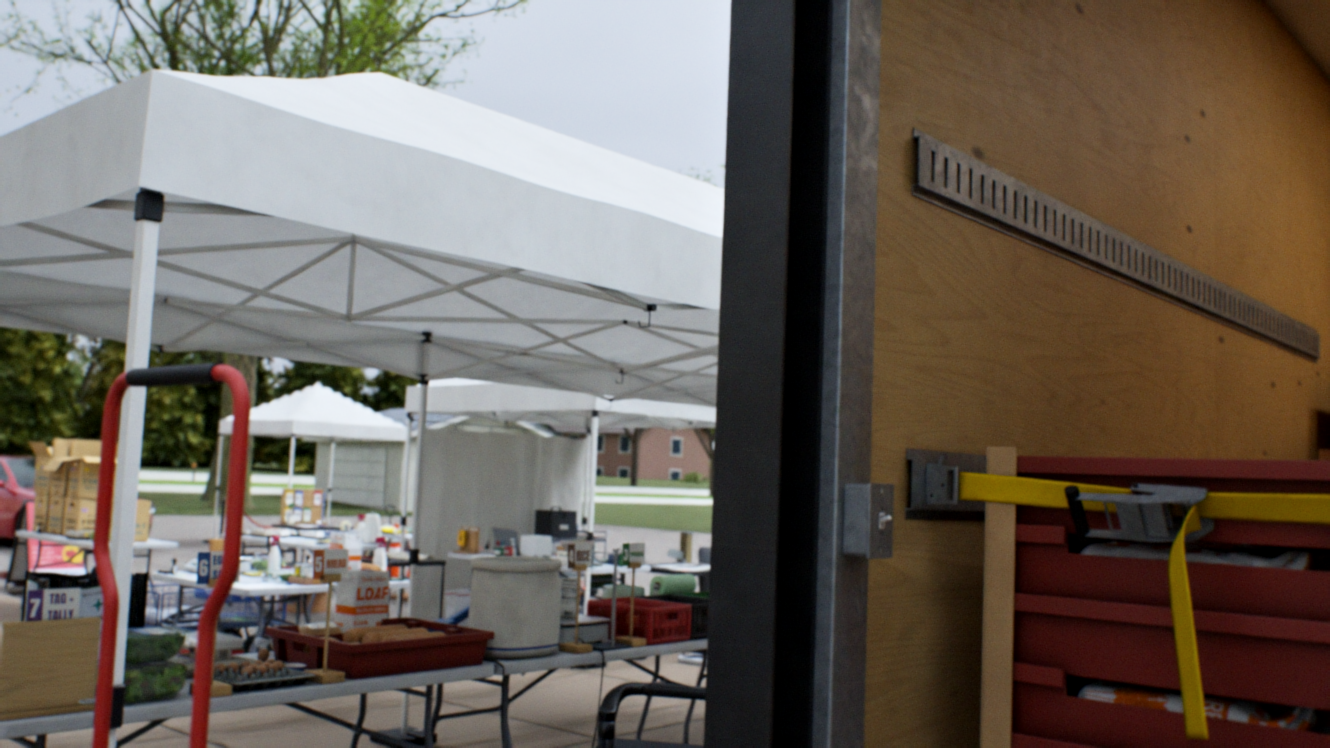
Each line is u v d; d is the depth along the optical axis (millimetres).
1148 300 3095
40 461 11437
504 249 3010
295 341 5969
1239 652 1785
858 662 1817
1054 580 1988
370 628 4691
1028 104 2561
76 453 11078
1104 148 2891
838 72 1857
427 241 2836
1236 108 3770
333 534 7653
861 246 1860
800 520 1809
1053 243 2607
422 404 6534
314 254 5450
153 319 5451
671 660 9659
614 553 5191
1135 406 2999
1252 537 1798
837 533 1784
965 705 2259
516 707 7464
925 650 2148
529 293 6430
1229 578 1806
